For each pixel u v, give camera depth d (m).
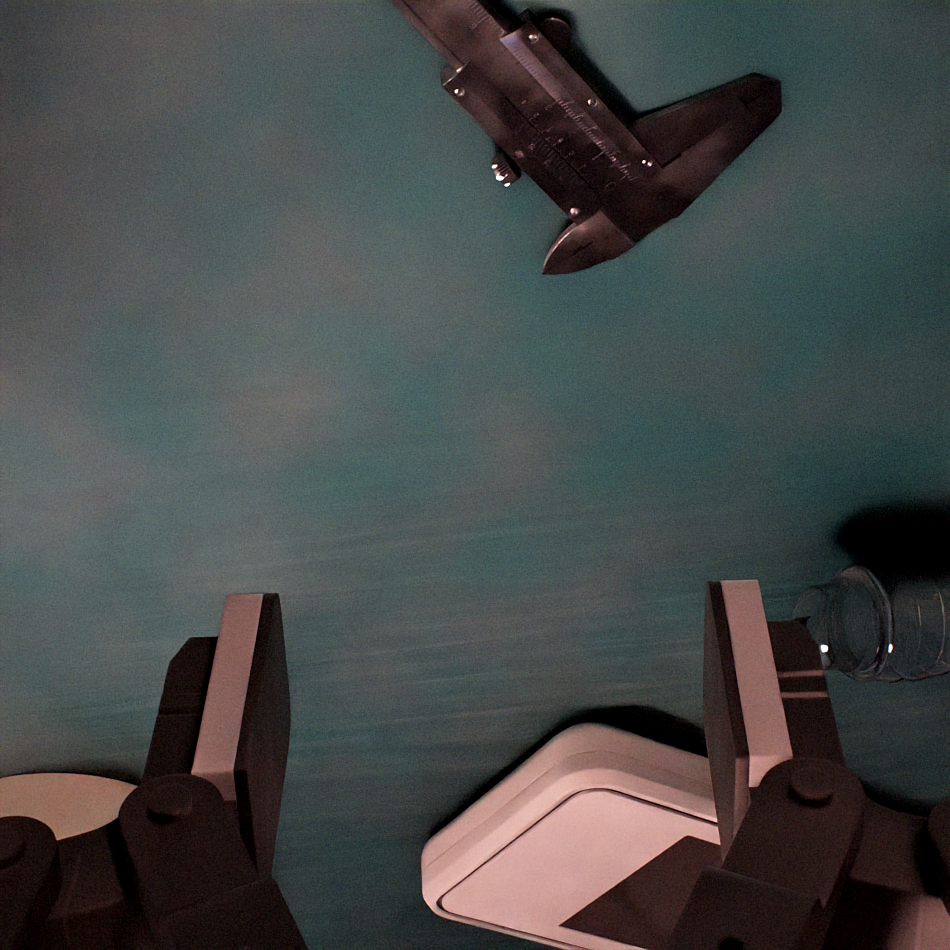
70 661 0.628
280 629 0.255
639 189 0.477
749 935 0.189
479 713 0.670
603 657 0.648
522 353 0.526
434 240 0.490
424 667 0.645
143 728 0.663
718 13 0.440
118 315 0.504
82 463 0.550
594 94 0.450
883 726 0.696
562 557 0.601
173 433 0.542
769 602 0.629
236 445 0.548
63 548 0.580
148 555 0.586
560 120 0.458
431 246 0.492
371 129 0.460
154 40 0.435
